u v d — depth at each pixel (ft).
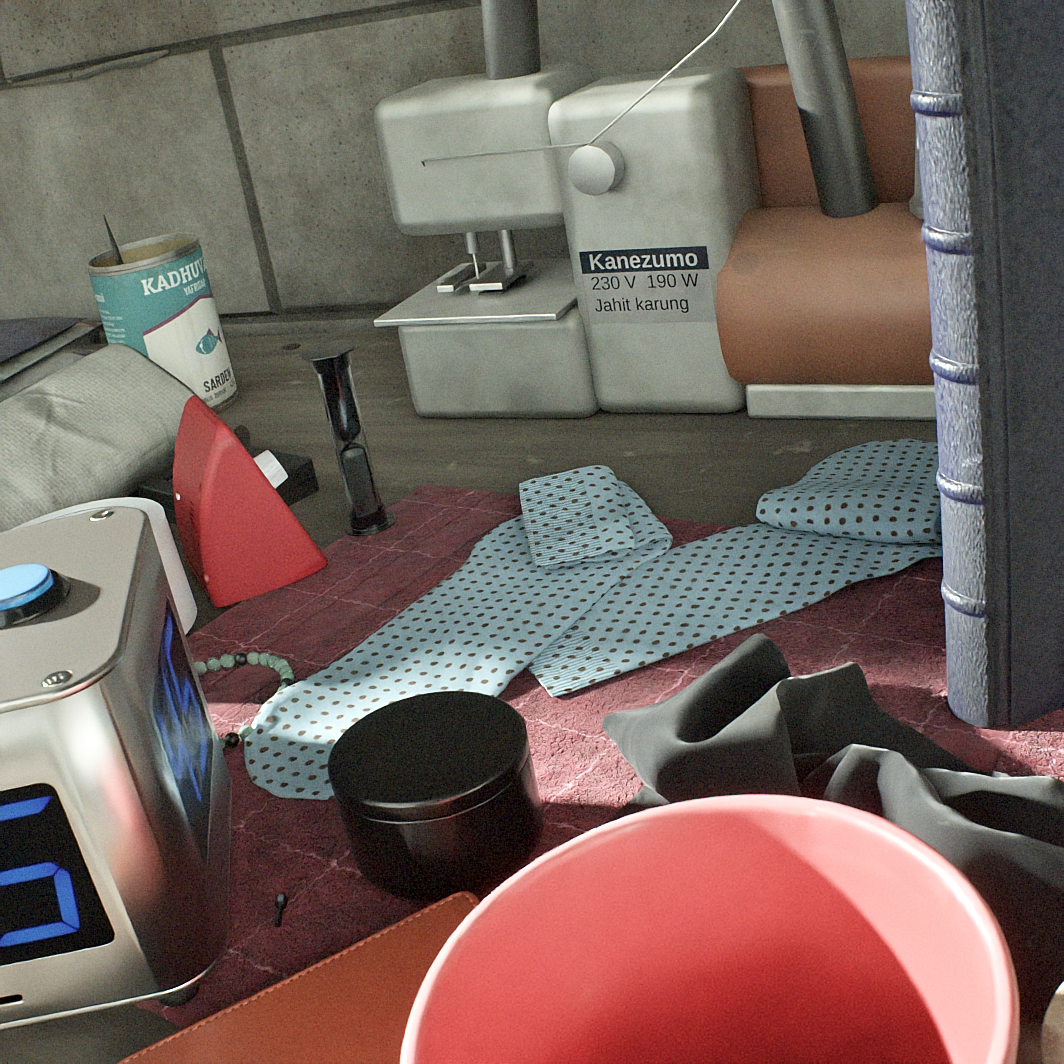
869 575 1.780
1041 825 1.233
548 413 2.543
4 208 3.710
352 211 3.250
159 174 3.436
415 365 2.612
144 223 3.529
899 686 1.567
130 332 2.825
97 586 1.304
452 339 2.551
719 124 2.214
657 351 2.406
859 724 1.502
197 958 1.279
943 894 0.801
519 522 2.127
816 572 1.810
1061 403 1.308
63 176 3.569
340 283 3.361
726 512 2.084
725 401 2.399
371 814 1.303
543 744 1.590
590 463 2.343
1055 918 1.119
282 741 1.670
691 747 1.397
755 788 1.327
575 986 0.919
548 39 2.849
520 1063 0.885
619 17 2.763
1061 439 1.324
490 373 2.551
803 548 1.869
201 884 1.284
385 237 3.246
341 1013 1.187
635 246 2.330
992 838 1.128
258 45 3.141
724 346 2.324
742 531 1.964
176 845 1.245
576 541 1.970
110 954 1.242
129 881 1.214
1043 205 1.219
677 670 1.684
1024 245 1.229
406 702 1.446
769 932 0.927
